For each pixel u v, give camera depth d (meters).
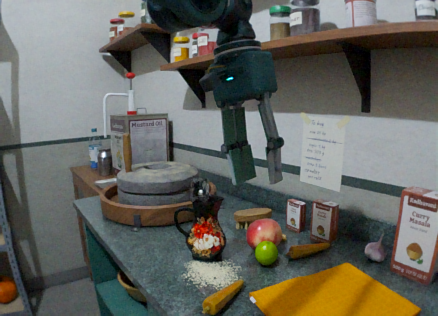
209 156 1.371
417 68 0.646
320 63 0.868
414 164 0.684
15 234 1.743
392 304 0.493
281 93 1.002
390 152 0.733
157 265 0.699
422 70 0.636
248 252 0.765
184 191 1.026
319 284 0.586
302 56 0.915
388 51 0.699
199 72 1.321
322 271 0.631
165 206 0.923
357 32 0.594
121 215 0.930
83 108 1.955
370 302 0.511
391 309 0.479
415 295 0.526
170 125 1.626
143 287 0.610
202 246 0.697
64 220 1.958
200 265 0.701
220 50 0.514
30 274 1.821
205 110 1.356
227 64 0.526
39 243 1.855
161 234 0.875
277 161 0.532
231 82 0.530
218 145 1.309
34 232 1.829
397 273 0.615
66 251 1.984
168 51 1.550
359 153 0.806
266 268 0.685
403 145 0.703
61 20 1.759
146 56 1.781
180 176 1.014
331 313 0.494
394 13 0.664
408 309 0.469
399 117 0.703
